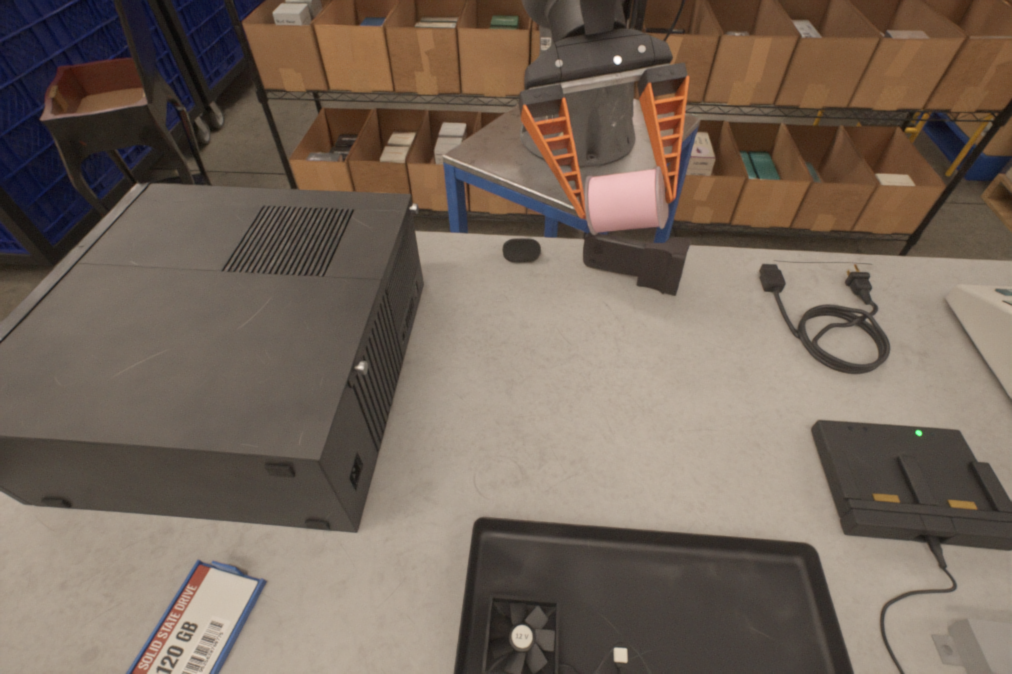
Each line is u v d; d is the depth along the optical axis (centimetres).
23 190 189.1
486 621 53.8
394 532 60.2
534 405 71.2
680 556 57.7
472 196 212.0
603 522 60.7
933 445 63.5
